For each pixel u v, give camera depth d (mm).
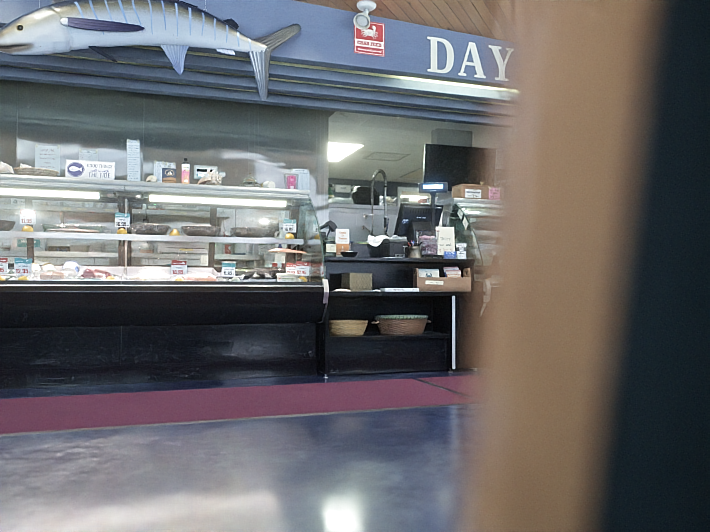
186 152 6580
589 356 227
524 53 201
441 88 5723
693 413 245
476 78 5387
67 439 2539
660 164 222
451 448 2415
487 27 5231
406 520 1674
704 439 248
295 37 4879
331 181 11057
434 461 2236
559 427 230
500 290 216
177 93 5767
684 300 234
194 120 6615
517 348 221
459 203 5001
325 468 2147
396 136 7969
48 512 1725
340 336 4299
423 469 2138
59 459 2248
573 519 239
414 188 11557
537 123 206
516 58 203
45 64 5031
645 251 227
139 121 6437
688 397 243
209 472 2097
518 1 201
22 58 4979
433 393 3608
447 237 4830
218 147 6688
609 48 206
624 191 217
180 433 2647
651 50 213
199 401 3340
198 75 5417
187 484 1971
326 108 6243
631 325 232
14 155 6058
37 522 1652
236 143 6751
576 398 229
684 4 212
